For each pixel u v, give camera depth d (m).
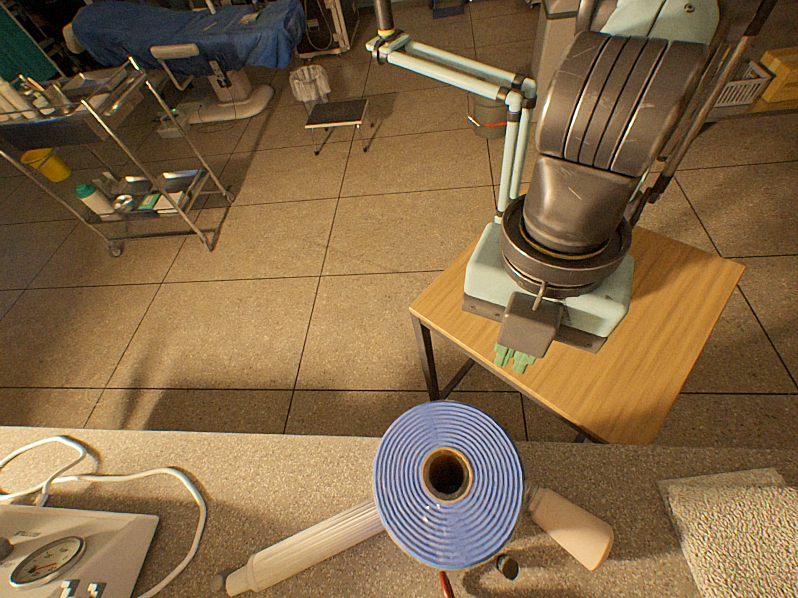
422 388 1.497
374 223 2.111
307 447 0.560
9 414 1.733
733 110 1.838
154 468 0.577
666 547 0.429
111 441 0.615
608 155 0.139
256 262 2.074
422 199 2.168
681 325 0.643
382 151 2.517
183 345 1.812
